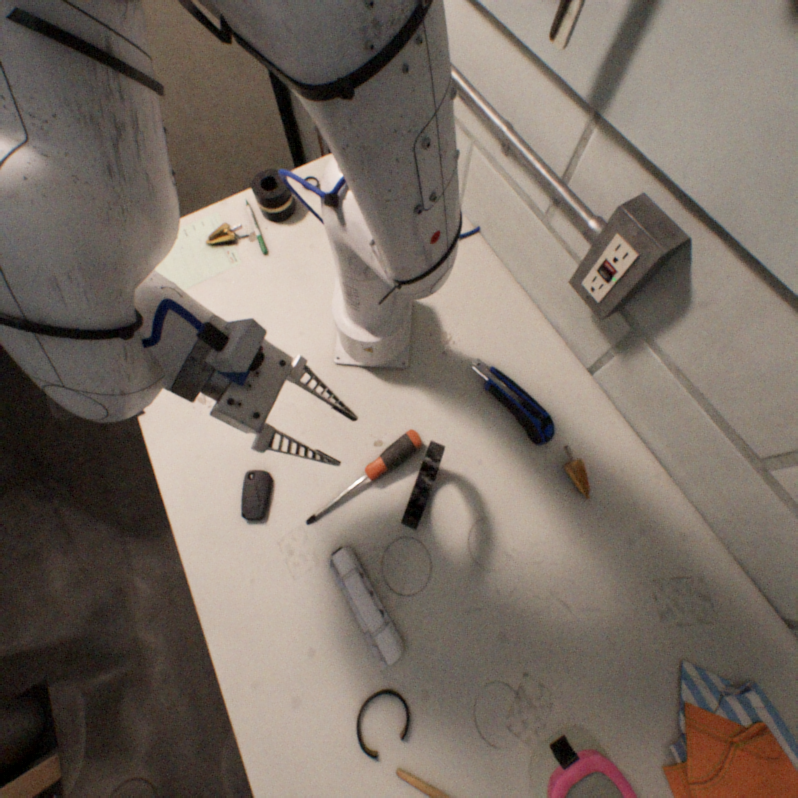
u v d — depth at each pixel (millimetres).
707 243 344
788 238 279
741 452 408
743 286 334
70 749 1130
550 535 486
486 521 493
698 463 466
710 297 363
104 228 173
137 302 252
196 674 1196
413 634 448
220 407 293
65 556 1318
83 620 1249
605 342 514
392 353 551
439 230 252
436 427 538
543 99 430
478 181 606
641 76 317
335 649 443
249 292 619
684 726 412
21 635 1235
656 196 366
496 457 522
